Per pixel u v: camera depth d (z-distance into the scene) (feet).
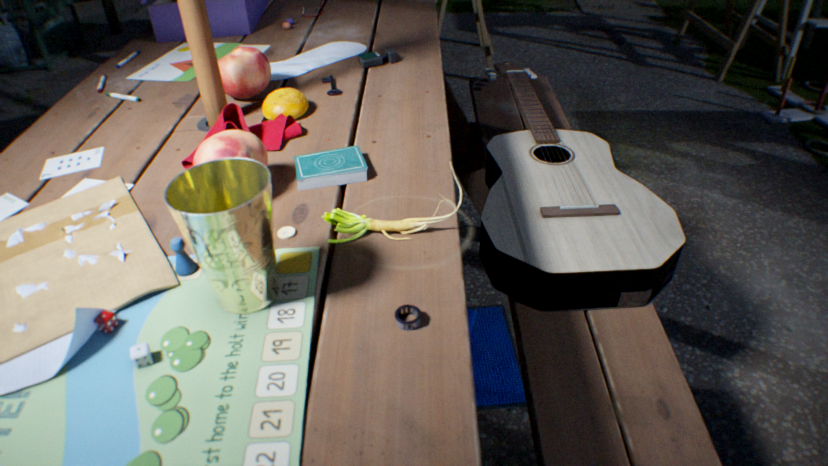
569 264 2.943
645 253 2.992
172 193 1.580
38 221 2.193
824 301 5.030
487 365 4.615
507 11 12.471
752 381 4.367
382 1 4.577
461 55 10.280
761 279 5.307
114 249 2.014
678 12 12.375
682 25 10.432
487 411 4.277
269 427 1.420
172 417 1.447
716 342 4.711
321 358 1.610
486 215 3.310
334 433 1.414
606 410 2.572
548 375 2.747
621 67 9.673
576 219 3.252
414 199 2.233
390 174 2.388
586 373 2.746
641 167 7.000
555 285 2.958
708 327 4.851
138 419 1.442
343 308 1.767
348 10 4.392
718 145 7.415
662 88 8.935
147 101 3.133
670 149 7.348
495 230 3.194
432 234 2.051
